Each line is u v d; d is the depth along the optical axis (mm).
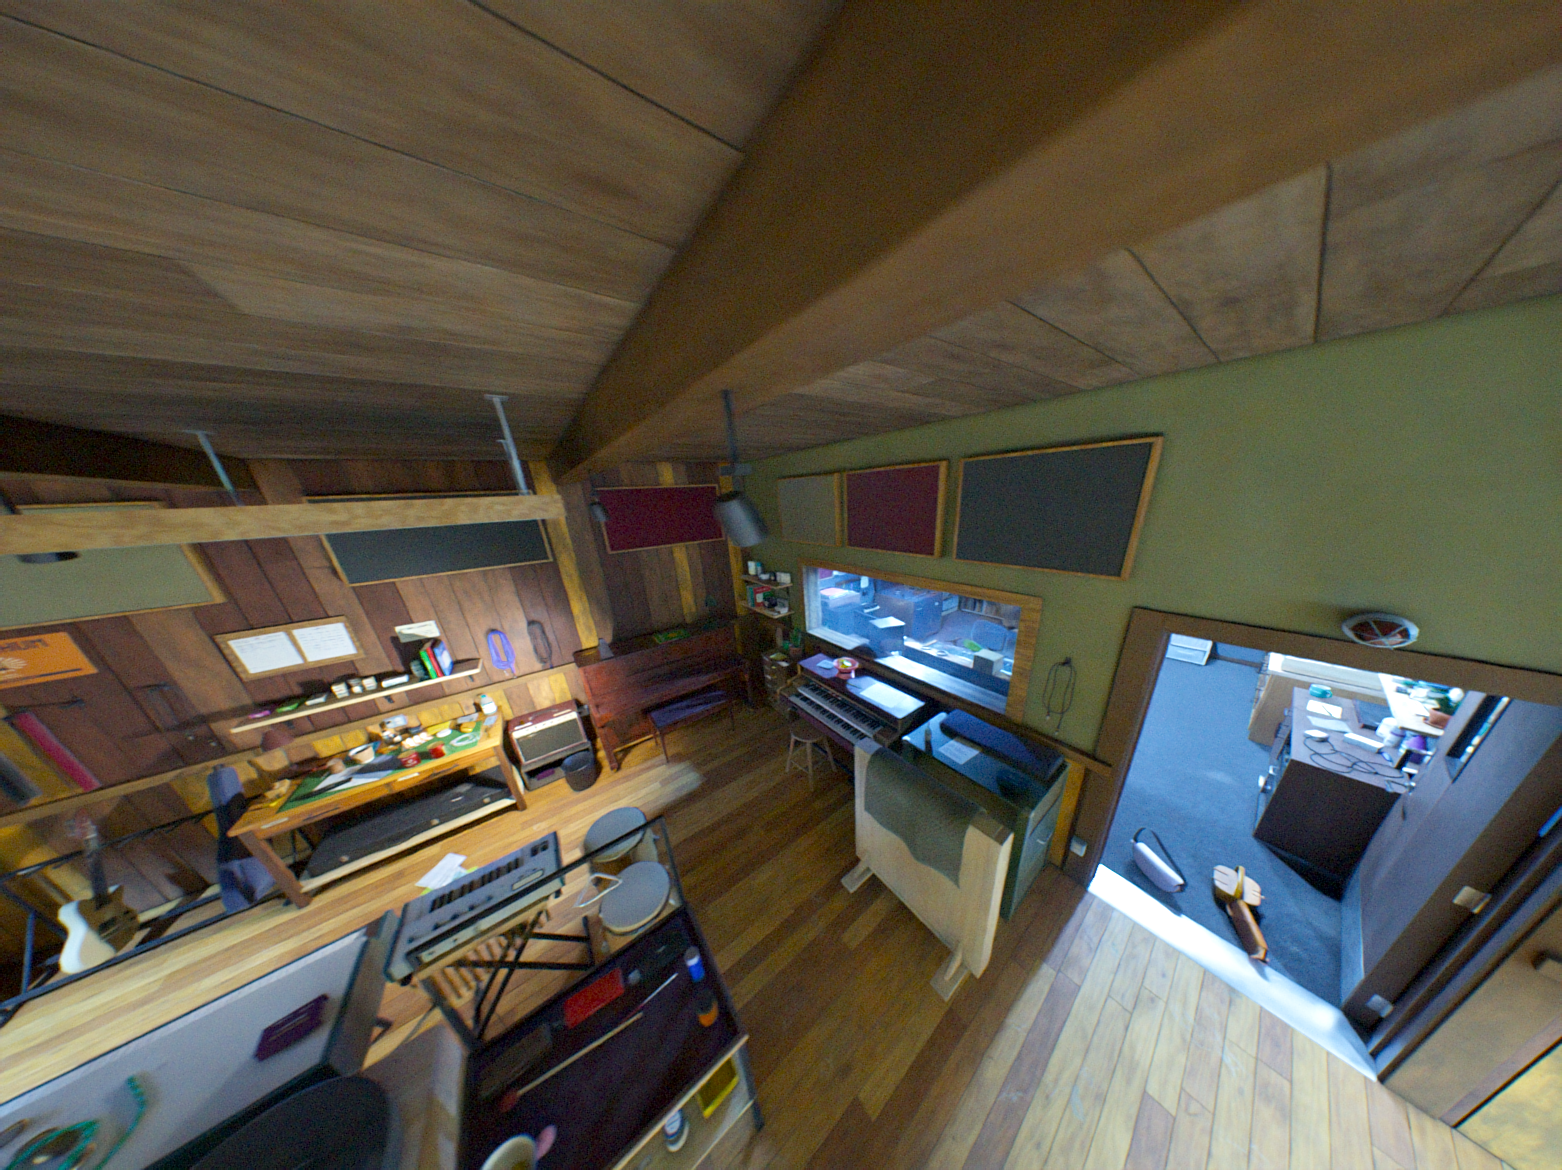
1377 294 817
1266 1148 1272
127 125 339
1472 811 1294
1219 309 850
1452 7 156
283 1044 1139
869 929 1967
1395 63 177
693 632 3700
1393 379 1039
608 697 3193
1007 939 1892
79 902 1901
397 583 2593
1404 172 475
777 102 346
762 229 403
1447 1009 1236
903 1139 1328
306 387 1034
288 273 554
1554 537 927
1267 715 3075
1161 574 1528
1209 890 2064
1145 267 667
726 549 4094
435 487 2596
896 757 1830
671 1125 1183
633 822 1991
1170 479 1437
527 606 3091
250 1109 1026
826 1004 1688
